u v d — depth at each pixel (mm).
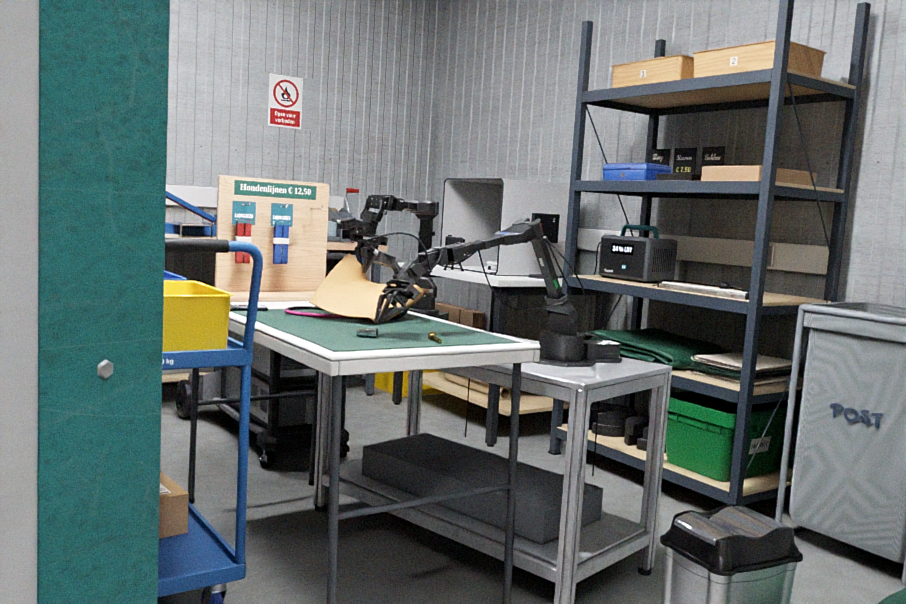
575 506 2115
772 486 3019
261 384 3334
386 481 2717
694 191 3029
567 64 4397
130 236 332
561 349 2342
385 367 1843
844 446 2645
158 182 340
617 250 3521
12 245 296
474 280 3782
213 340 1911
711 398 3408
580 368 2299
